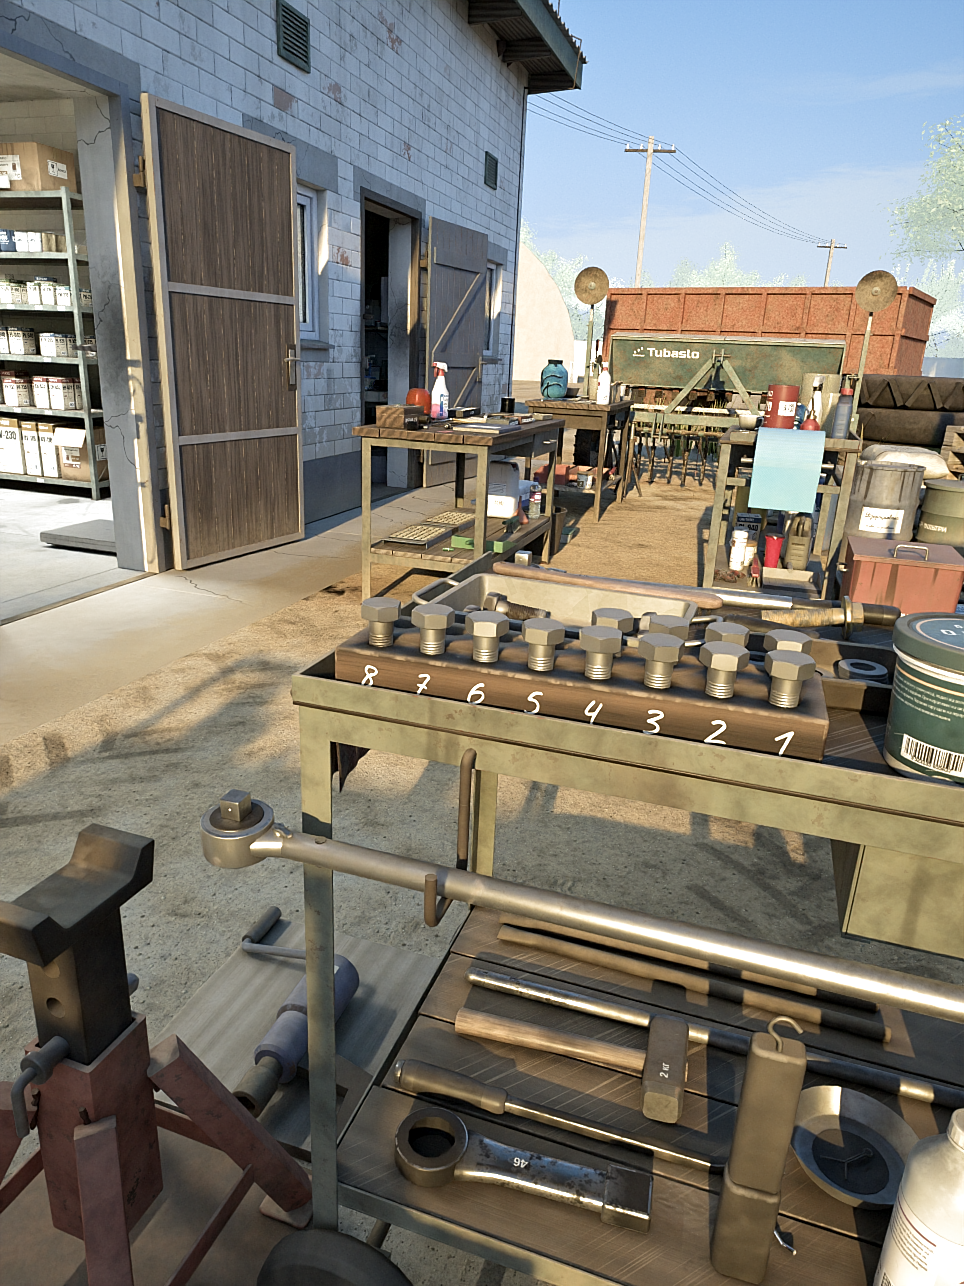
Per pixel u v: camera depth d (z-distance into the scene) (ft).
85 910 2.779
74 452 19.571
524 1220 2.901
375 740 2.379
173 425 13.090
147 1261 3.454
